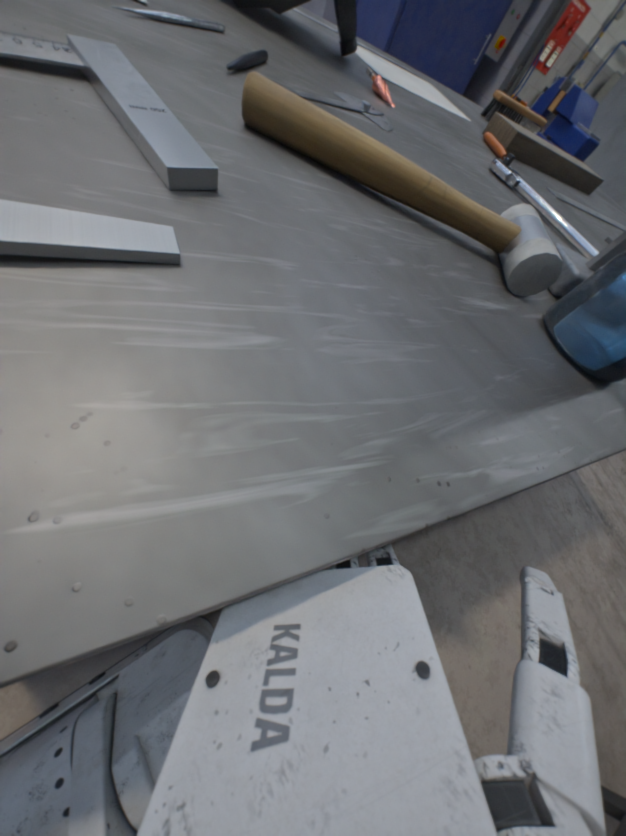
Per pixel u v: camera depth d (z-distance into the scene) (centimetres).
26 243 10.3
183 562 8.1
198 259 14.0
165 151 15.3
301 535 9.6
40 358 9.3
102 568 7.4
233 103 24.4
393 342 16.2
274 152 22.6
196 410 10.4
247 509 9.4
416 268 21.5
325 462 11.2
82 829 31.9
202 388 10.9
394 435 13.0
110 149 15.7
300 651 9.2
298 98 21.5
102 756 37.6
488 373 18.2
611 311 30.3
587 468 173.8
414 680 8.1
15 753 42.4
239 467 9.9
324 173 23.9
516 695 8.4
